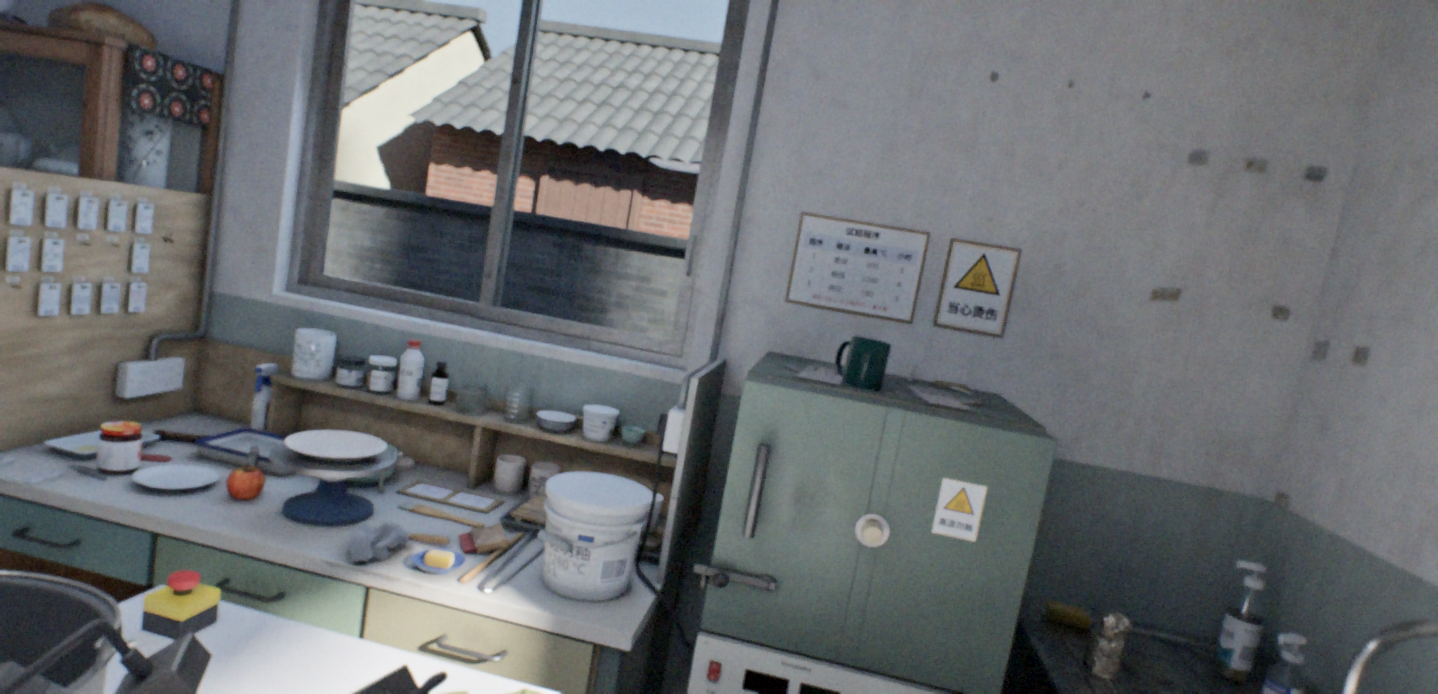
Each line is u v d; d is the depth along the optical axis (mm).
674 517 1624
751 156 1912
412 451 2151
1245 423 1826
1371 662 1103
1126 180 1825
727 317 2005
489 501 1929
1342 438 1611
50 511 1589
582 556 1484
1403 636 1093
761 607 1468
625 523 1497
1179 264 1821
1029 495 1371
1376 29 1717
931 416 1388
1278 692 1442
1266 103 1764
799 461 1433
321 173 2264
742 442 1447
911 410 1405
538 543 1739
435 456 2141
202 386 2242
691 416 1599
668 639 2051
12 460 1687
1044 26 1826
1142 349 1849
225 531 1535
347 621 1498
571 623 1420
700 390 1650
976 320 1901
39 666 435
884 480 1410
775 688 1481
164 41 2202
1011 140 1858
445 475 2084
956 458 1386
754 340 1999
